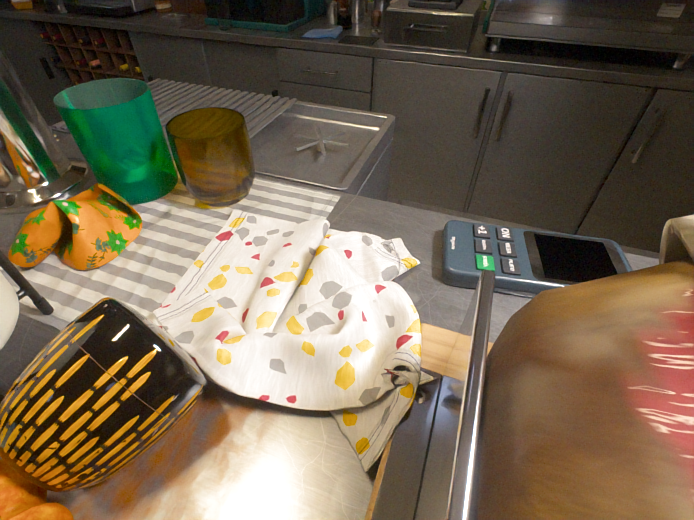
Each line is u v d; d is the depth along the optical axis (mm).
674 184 1446
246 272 331
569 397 110
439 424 170
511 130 1533
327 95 1723
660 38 1227
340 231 375
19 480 180
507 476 108
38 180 406
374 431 219
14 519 163
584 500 92
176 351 197
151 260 345
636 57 1413
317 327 264
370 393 234
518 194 1700
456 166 1720
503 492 107
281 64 1706
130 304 307
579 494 93
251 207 407
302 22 1795
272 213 399
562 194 1628
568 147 1497
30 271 335
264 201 415
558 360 122
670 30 1243
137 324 190
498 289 313
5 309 232
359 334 250
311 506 203
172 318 283
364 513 201
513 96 1450
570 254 325
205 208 405
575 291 155
